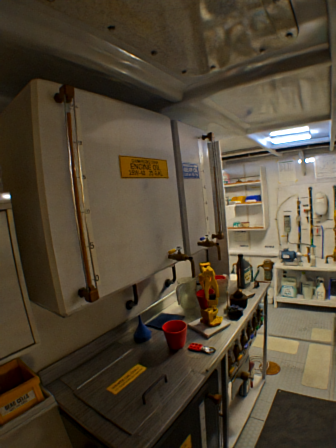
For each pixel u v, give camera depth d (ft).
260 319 5.061
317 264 8.640
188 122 4.594
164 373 2.722
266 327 5.265
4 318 1.695
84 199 2.102
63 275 1.920
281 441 3.770
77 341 3.054
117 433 1.909
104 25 1.562
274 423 4.229
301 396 4.786
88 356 3.120
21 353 1.777
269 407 4.697
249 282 5.212
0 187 2.329
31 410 1.861
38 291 2.114
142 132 2.741
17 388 1.850
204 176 3.961
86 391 2.469
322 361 5.791
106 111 2.300
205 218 3.957
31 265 2.108
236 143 7.056
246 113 4.246
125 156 2.513
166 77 2.646
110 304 3.560
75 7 1.318
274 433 3.986
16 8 1.230
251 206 10.833
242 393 4.993
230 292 4.998
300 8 1.483
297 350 6.521
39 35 1.503
